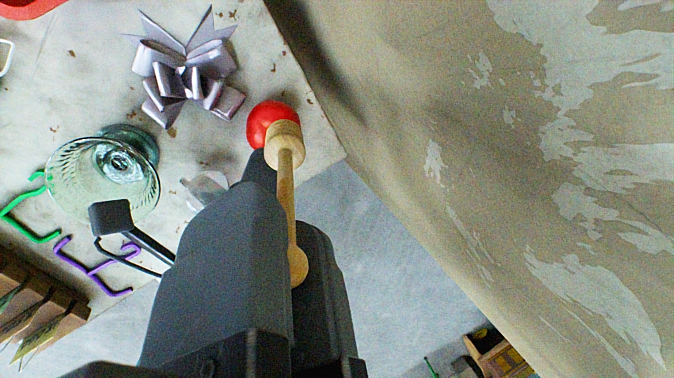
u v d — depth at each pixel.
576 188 0.142
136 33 0.295
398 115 0.305
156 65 0.285
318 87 0.618
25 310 0.353
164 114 0.317
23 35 0.265
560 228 0.171
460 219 0.317
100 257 0.390
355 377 0.075
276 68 0.357
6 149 0.300
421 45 0.192
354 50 0.307
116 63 0.301
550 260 0.200
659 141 0.095
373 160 0.551
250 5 0.318
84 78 0.297
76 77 0.294
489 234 0.270
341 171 1.341
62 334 0.384
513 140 0.165
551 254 0.195
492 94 0.159
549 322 0.257
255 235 0.073
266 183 0.275
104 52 0.293
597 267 0.159
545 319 0.262
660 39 0.079
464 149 0.223
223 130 0.370
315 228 0.107
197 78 0.295
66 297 0.380
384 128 0.374
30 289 0.344
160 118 0.316
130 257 0.397
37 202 0.334
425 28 0.177
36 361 1.268
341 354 0.078
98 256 0.389
